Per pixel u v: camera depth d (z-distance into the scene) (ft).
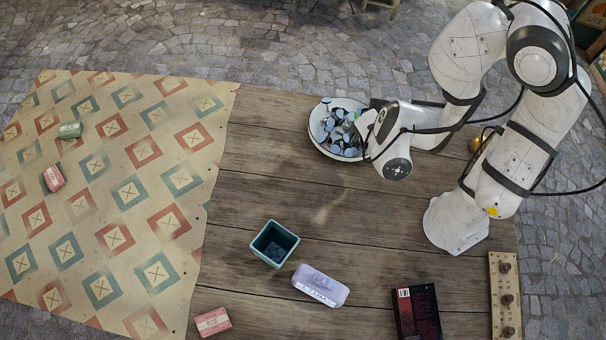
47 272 2.644
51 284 2.601
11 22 7.868
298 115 3.783
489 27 1.624
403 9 9.498
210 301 2.774
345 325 2.801
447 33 1.849
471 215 2.719
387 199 3.414
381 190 3.454
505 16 1.624
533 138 1.849
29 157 3.162
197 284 2.831
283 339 2.695
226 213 3.163
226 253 2.986
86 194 3.065
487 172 2.214
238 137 3.565
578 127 8.238
